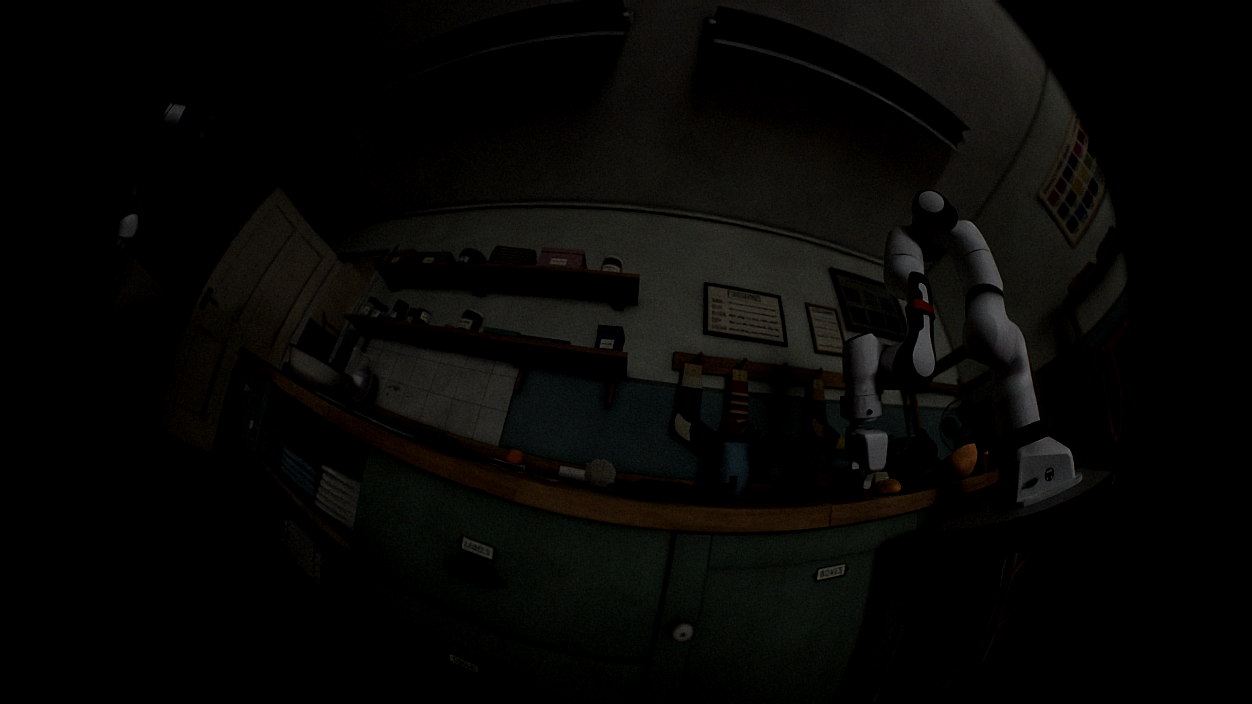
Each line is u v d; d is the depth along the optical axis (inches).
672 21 27.18
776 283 55.05
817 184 49.42
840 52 21.72
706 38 28.99
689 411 40.50
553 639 10.63
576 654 10.25
